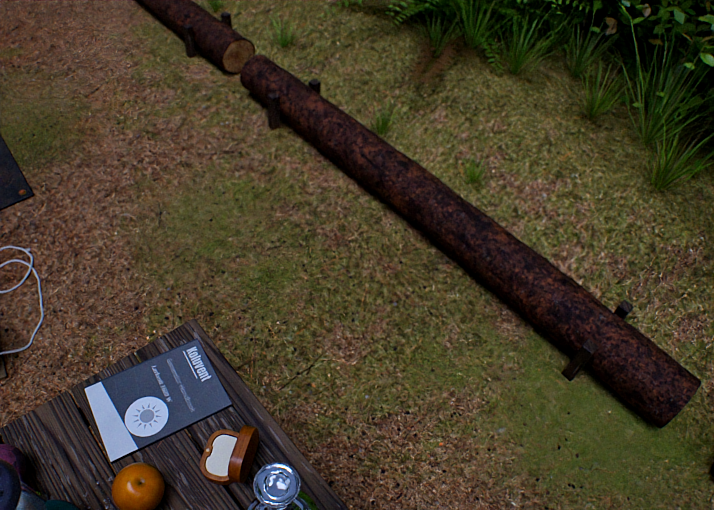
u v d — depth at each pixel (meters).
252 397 0.825
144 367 0.832
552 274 1.647
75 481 0.704
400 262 1.868
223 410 0.805
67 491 0.693
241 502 0.714
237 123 2.329
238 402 0.817
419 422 1.472
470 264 1.785
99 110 2.319
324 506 0.722
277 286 1.750
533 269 1.661
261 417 0.804
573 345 1.578
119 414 0.774
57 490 0.692
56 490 0.692
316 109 2.148
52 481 0.699
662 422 1.431
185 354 0.856
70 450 0.732
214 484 0.727
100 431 0.752
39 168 2.026
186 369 0.838
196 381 0.826
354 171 2.057
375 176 1.976
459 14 2.527
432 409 1.505
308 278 1.783
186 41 2.624
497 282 1.720
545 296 1.618
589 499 1.352
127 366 0.836
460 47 2.477
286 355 1.579
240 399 0.821
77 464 0.720
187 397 0.806
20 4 3.006
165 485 0.717
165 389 0.811
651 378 1.439
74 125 2.231
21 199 1.889
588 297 1.603
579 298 1.591
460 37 2.469
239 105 2.424
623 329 1.524
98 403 0.781
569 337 1.579
